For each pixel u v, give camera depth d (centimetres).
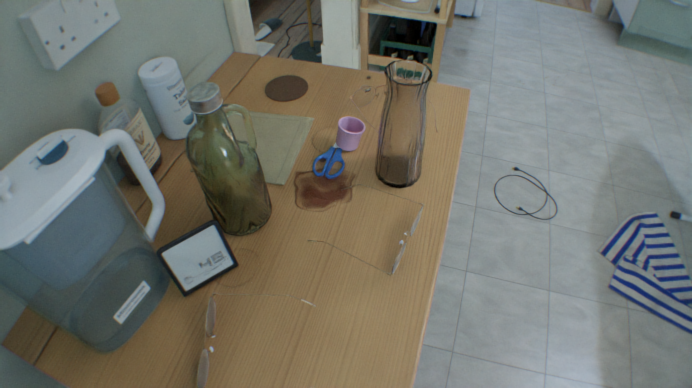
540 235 150.5
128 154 46.5
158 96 68.8
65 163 36.7
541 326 127.3
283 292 56.5
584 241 148.0
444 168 71.2
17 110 47.8
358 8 190.4
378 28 242.5
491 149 181.0
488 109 199.6
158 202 53.9
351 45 200.1
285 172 70.9
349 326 53.2
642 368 115.2
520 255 145.2
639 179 168.1
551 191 164.5
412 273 58.1
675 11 208.8
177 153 75.1
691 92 214.2
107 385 47.6
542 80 216.7
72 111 57.3
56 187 35.0
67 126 57.1
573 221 154.3
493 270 141.6
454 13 249.7
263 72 91.7
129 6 62.7
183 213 65.8
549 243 148.0
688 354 116.3
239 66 93.8
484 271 141.5
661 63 234.5
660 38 224.5
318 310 54.7
